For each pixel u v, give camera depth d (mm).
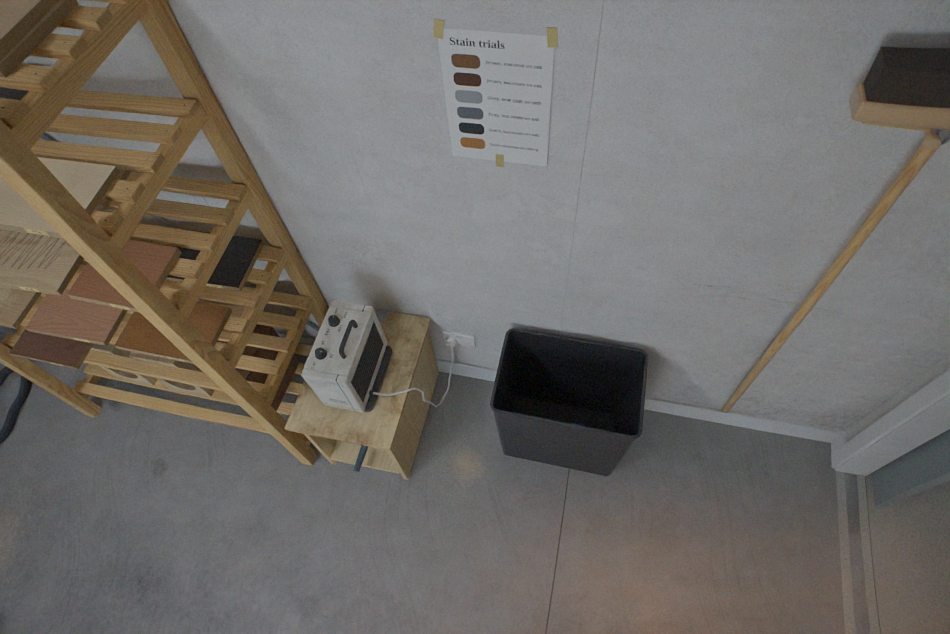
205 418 2135
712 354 1768
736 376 1848
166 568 2008
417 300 1890
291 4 1064
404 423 1930
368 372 1768
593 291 1623
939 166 1043
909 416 1612
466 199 1411
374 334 1764
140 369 1819
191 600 1950
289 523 2061
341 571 1969
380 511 2060
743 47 944
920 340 1482
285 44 1144
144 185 1151
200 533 2063
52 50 933
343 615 1899
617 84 1056
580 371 1971
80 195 1099
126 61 1273
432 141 1275
